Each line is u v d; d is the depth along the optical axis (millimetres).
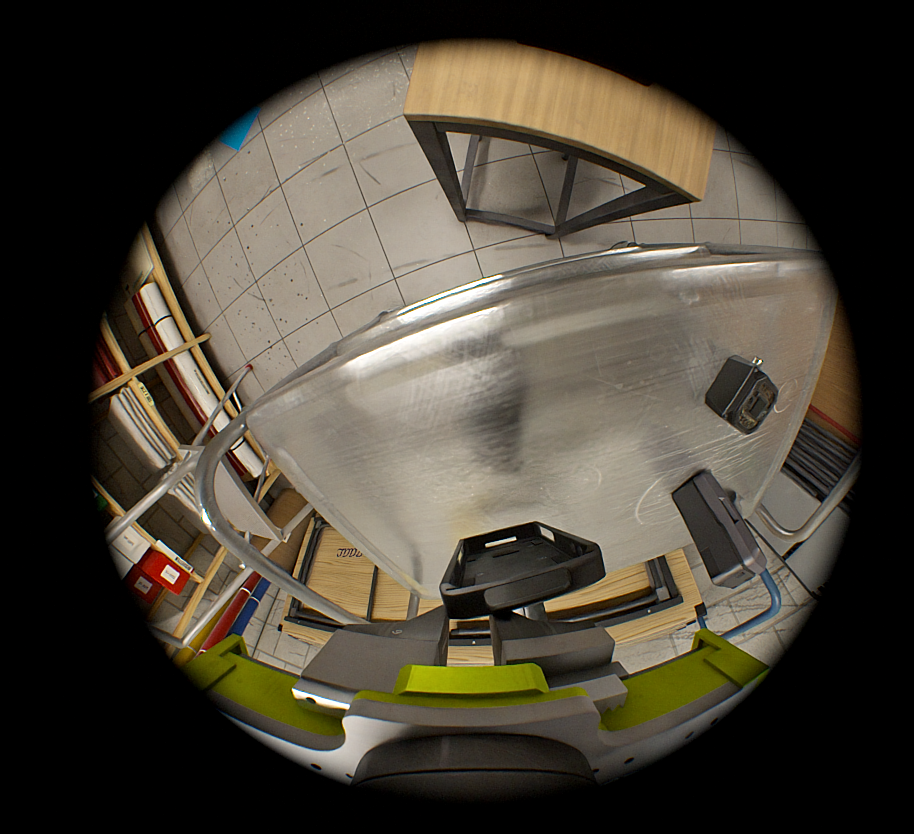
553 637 70
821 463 467
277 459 284
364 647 62
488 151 586
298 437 270
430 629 82
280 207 645
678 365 211
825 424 587
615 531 363
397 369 219
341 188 639
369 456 281
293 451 283
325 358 453
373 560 414
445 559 406
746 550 178
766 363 197
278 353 998
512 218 629
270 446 273
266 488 1146
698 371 213
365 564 1041
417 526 352
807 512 446
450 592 105
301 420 256
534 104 130
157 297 614
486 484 300
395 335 212
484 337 203
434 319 210
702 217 617
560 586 107
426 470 290
